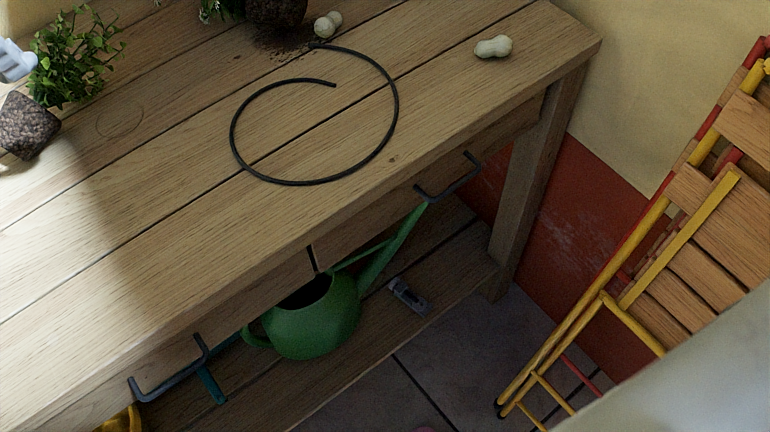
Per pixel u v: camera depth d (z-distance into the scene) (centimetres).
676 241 73.8
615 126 88.7
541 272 136.8
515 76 71.4
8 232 61.5
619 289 112.9
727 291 71.0
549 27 76.4
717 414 8.5
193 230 60.7
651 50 74.2
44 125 64.4
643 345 116.3
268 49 75.7
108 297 56.7
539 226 125.7
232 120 68.2
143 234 60.7
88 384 53.1
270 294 68.8
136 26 80.1
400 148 65.6
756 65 57.6
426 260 132.0
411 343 144.3
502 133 80.1
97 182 64.8
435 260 131.9
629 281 89.2
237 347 122.2
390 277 130.1
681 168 69.4
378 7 79.6
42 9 80.6
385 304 126.5
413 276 130.0
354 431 133.0
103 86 73.5
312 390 116.7
